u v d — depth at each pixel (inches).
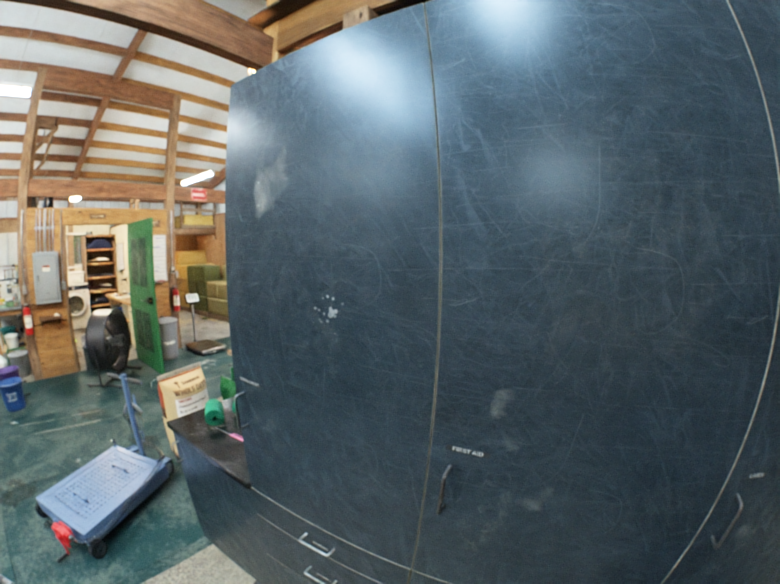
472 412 19.29
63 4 25.57
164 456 76.16
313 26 54.60
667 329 12.21
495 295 18.12
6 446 61.73
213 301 276.78
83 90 124.86
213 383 142.69
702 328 10.84
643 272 13.00
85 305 221.02
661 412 12.20
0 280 166.78
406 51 19.54
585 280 15.02
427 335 20.82
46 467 61.02
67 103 145.03
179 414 80.63
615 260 13.93
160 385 80.02
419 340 21.17
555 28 13.68
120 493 54.87
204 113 221.79
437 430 20.78
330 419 26.27
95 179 241.06
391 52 20.19
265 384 30.74
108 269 265.41
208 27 47.30
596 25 12.13
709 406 10.21
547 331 16.43
